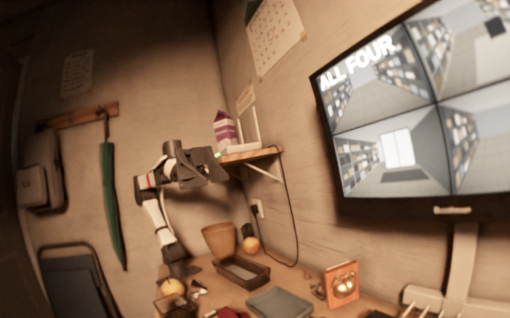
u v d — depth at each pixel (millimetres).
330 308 378
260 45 663
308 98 508
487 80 107
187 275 694
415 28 168
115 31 884
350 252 447
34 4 541
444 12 124
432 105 181
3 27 440
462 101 143
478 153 134
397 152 242
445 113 167
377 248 369
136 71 931
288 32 511
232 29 863
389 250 339
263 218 911
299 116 557
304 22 446
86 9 790
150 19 980
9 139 535
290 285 541
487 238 152
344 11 330
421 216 213
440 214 185
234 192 1068
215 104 1088
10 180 522
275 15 543
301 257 664
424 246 264
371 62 247
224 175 511
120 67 894
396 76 218
